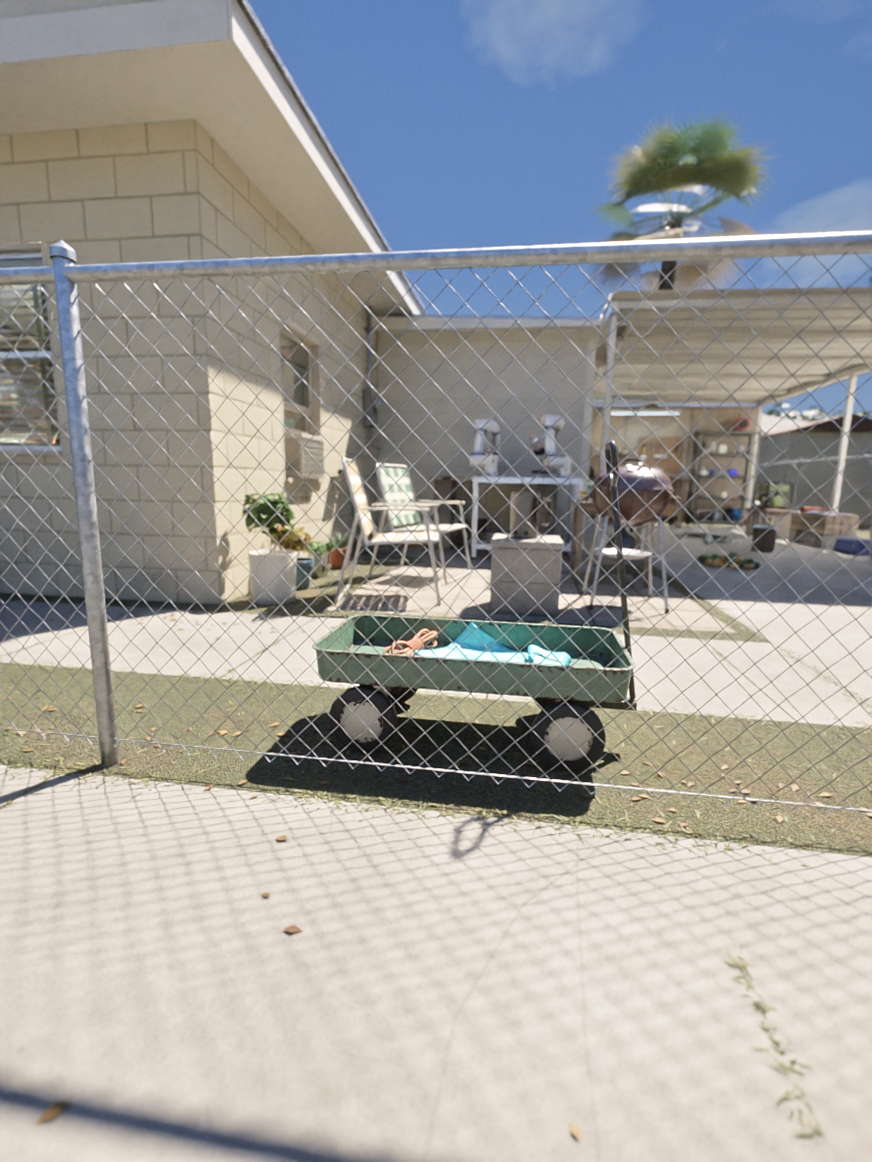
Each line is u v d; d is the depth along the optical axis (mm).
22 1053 713
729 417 10260
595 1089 684
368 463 6154
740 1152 622
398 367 6294
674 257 1041
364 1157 611
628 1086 688
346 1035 745
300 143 2984
